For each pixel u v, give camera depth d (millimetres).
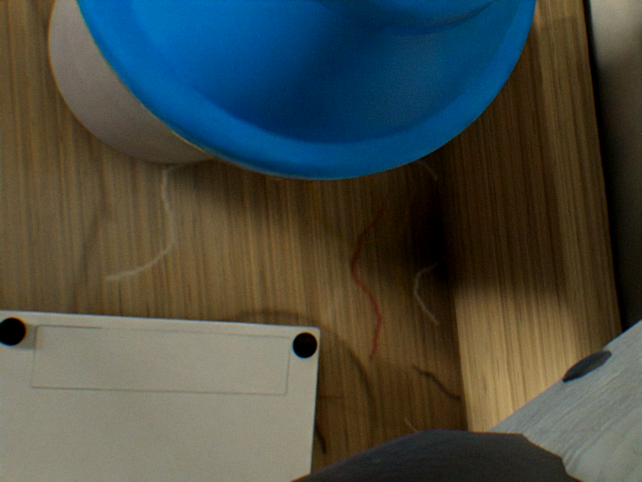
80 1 239
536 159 354
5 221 348
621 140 350
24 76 356
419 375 394
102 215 360
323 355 382
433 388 396
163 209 368
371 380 387
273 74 231
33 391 330
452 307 403
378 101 239
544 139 350
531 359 361
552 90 350
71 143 359
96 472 334
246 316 374
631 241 347
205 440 348
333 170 251
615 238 354
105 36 236
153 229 366
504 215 371
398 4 212
